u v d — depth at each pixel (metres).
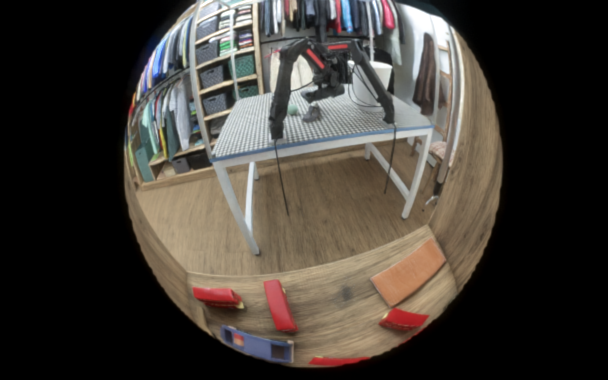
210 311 0.275
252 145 0.877
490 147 0.192
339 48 0.898
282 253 1.306
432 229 0.446
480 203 0.236
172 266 0.293
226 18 1.208
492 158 0.186
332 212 1.603
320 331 0.274
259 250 1.324
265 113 1.198
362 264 0.414
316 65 0.808
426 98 1.534
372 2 1.390
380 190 1.760
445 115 1.557
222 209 1.665
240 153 0.836
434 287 0.294
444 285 0.279
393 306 0.297
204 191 1.873
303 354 0.207
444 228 0.387
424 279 0.321
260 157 0.880
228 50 1.524
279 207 1.681
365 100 1.085
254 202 1.738
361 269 0.403
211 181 2.011
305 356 0.200
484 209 0.214
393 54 1.789
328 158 2.232
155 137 1.588
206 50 1.339
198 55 1.334
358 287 0.364
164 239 1.248
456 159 0.335
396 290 0.326
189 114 1.823
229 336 0.197
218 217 1.582
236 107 1.391
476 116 0.232
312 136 0.903
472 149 0.268
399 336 0.198
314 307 0.331
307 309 0.327
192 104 1.689
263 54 1.938
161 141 1.621
